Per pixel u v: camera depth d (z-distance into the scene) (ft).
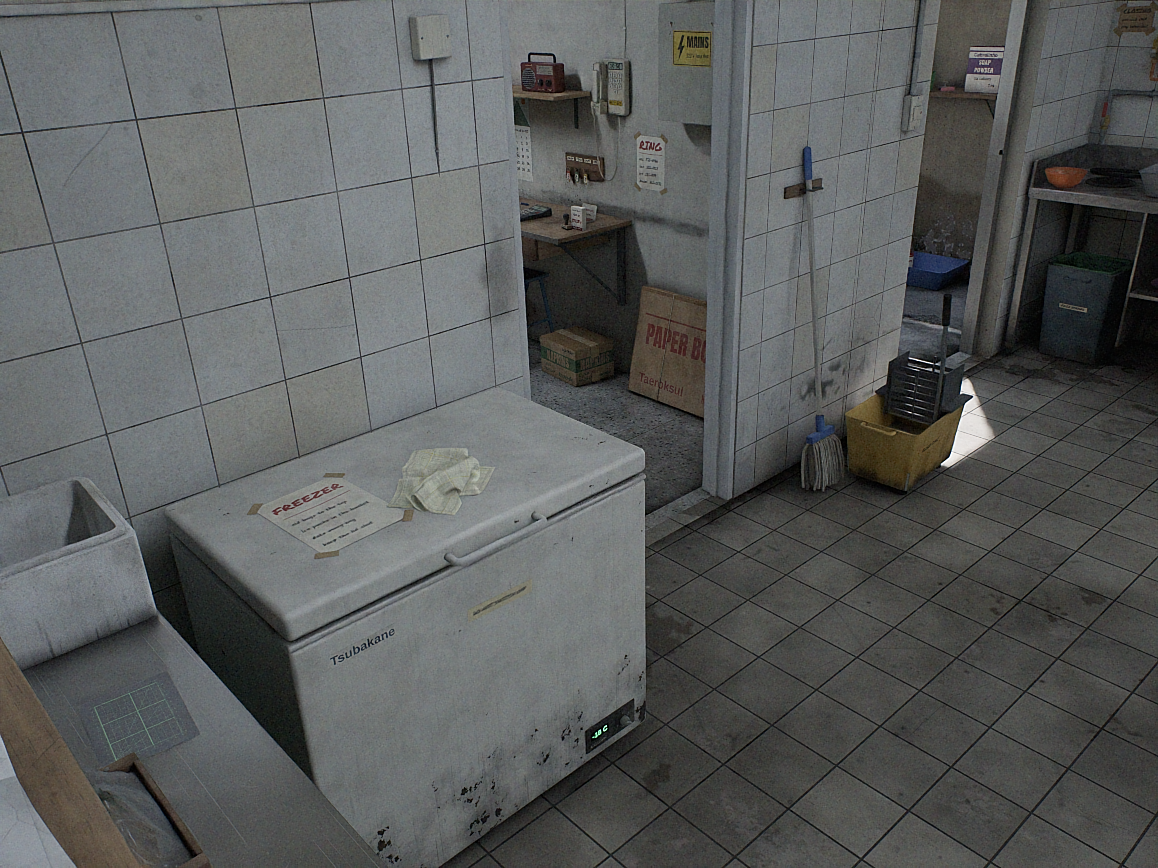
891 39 11.343
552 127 15.355
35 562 5.017
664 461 13.005
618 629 7.638
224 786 4.345
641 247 14.724
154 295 6.484
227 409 7.085
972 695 8.697
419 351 8.095
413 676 6.262
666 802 7.700
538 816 7.617
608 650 7.632
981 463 12.648
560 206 15.705
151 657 5.196
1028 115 14.357
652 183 14.131
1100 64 15.396
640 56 13.544
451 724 6.648
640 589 7.677
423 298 7.960
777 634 9.572
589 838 7.408
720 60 9.988
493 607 6.577
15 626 5.016
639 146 14.090
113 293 6.304
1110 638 9.356
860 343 12.992
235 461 7.255
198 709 4.810
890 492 12.042
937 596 10.054
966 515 11.488
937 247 20.119
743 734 8.348
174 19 6.060
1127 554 10.640
